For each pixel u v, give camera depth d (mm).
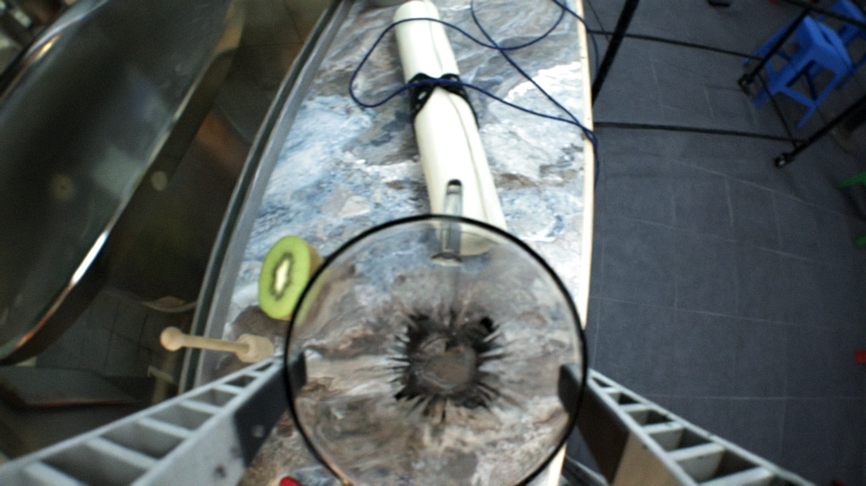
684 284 1087
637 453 60
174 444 52
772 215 1144
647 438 60
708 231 1140
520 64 331
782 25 1567
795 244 1097
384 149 305
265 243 284
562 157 296
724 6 1598
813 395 898
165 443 52
